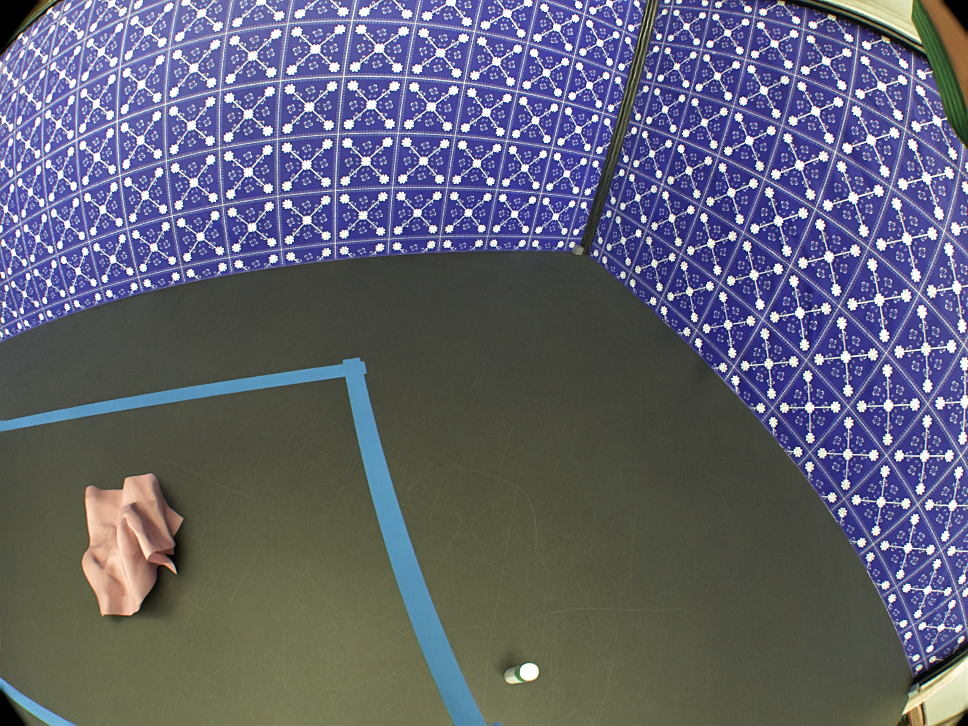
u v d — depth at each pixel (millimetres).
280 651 210
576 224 826
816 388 426
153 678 137
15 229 210
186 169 413
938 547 185
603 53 546
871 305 322
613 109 646
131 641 151
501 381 492
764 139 411
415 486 358
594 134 678
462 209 698
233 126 412
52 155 207
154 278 495
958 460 181
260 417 376
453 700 213
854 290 344
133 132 310
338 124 495
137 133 316
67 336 367
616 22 496
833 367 395
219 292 532
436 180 637
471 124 584
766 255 474
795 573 319
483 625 267
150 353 400
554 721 206
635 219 720
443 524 334
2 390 222
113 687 101
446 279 664
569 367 539
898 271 268
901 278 266
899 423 290
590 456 424
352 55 420
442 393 458
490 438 420
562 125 642
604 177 746
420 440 401
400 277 645
